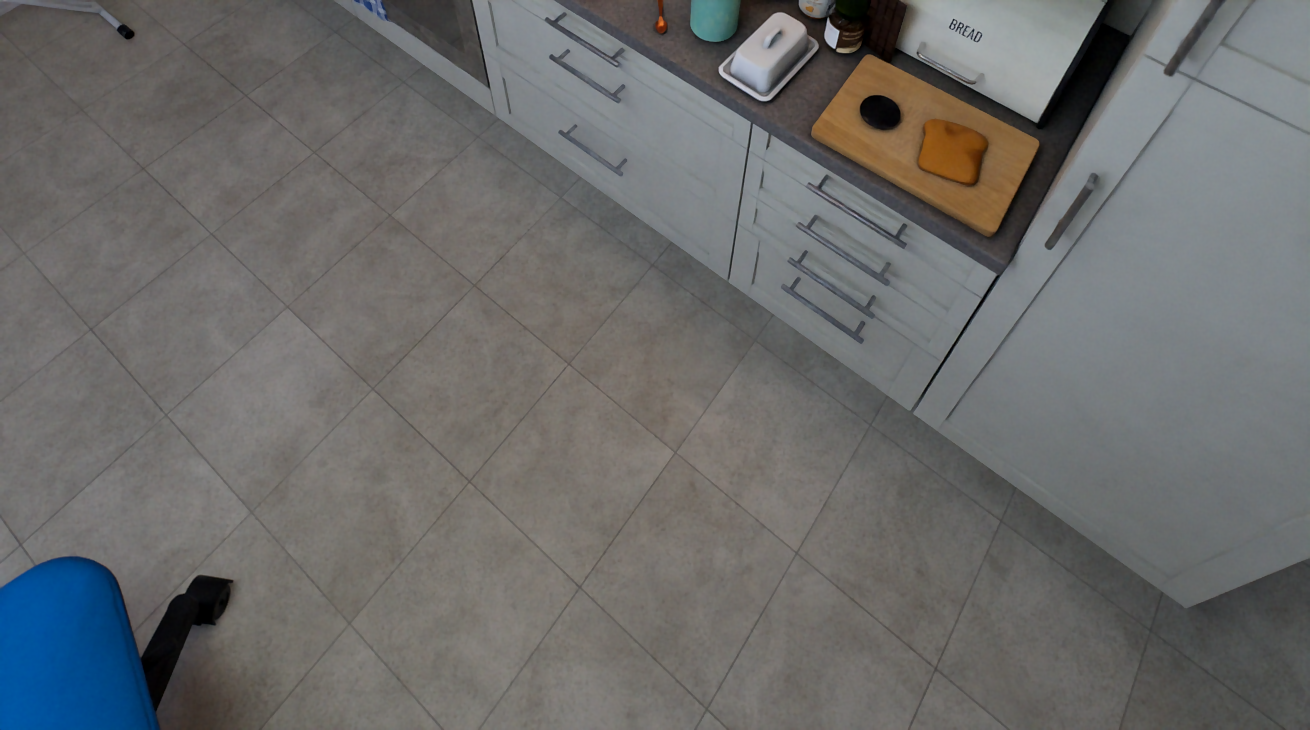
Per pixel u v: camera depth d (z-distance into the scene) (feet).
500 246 7.765
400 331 7.218
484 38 7.255
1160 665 5.856
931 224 4.756
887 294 5.681
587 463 6.584
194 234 7.746
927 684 5.745
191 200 7.973
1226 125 3.408
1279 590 6.173
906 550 6.264
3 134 8.385
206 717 5.511
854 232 5.543
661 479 6.527
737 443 6.715
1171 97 3.487
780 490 6.503
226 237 7.737
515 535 6.247
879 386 6.505
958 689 5.733
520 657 5.771
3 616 4.225
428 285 7.496
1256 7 3.088
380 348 7.118
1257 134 3.347
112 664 4.197
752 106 5.209
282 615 5.883
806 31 5.376
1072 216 4.014
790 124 5.129
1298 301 3.718
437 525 6.274
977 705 5.679
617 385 6.981
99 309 7.260
